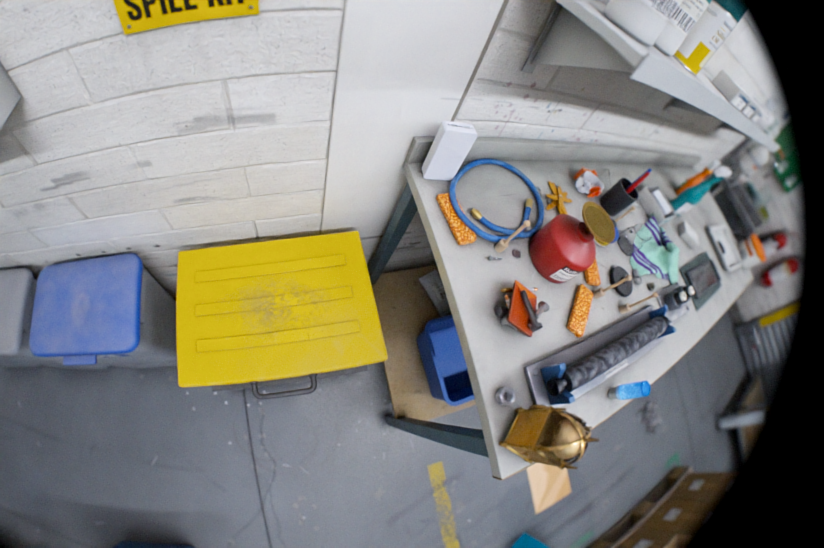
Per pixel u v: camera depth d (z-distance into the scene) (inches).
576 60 14.95
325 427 44.89
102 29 11.91
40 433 35.04
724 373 51.48
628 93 22.50
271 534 34.93
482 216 24.35
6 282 25.69
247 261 31.01
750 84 19.50
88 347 24.69
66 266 28.31
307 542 34.84
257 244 32.05
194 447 40.46
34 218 22.87
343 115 21.85
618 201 25.76
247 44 15.58
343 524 36.93
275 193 28.97
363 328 28.95
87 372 42.87
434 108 22.53
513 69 19.82
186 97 17.66
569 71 20.08
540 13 15.45
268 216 32.18
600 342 19.81
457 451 44.06
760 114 14.10
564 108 24.13
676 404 47.58
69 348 24.18
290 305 29.19
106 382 42.82
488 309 21.04
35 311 25.09
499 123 25.34
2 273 26.17
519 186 27.50
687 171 37.74
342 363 27.13
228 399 45.27
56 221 24.30
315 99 20.29
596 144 29.40
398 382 42.27
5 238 23.82
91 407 40.05
